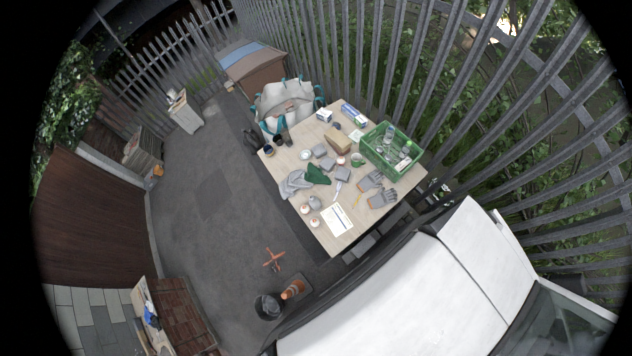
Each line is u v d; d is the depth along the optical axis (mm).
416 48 671
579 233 304
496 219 763
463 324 575
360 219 1161
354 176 1269
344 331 657
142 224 1898
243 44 1975
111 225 1193
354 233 1132
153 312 916
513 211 729
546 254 550
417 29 566
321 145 1321
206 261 1826
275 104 2062
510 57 323
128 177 1838
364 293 777
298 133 1441
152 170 2288
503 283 602
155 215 2113
